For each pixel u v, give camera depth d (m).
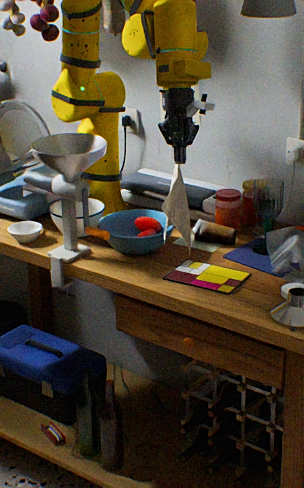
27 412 3.110
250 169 2.746
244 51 2.625
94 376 3.068
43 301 3.436
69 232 2.496
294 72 2.549
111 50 2.922
